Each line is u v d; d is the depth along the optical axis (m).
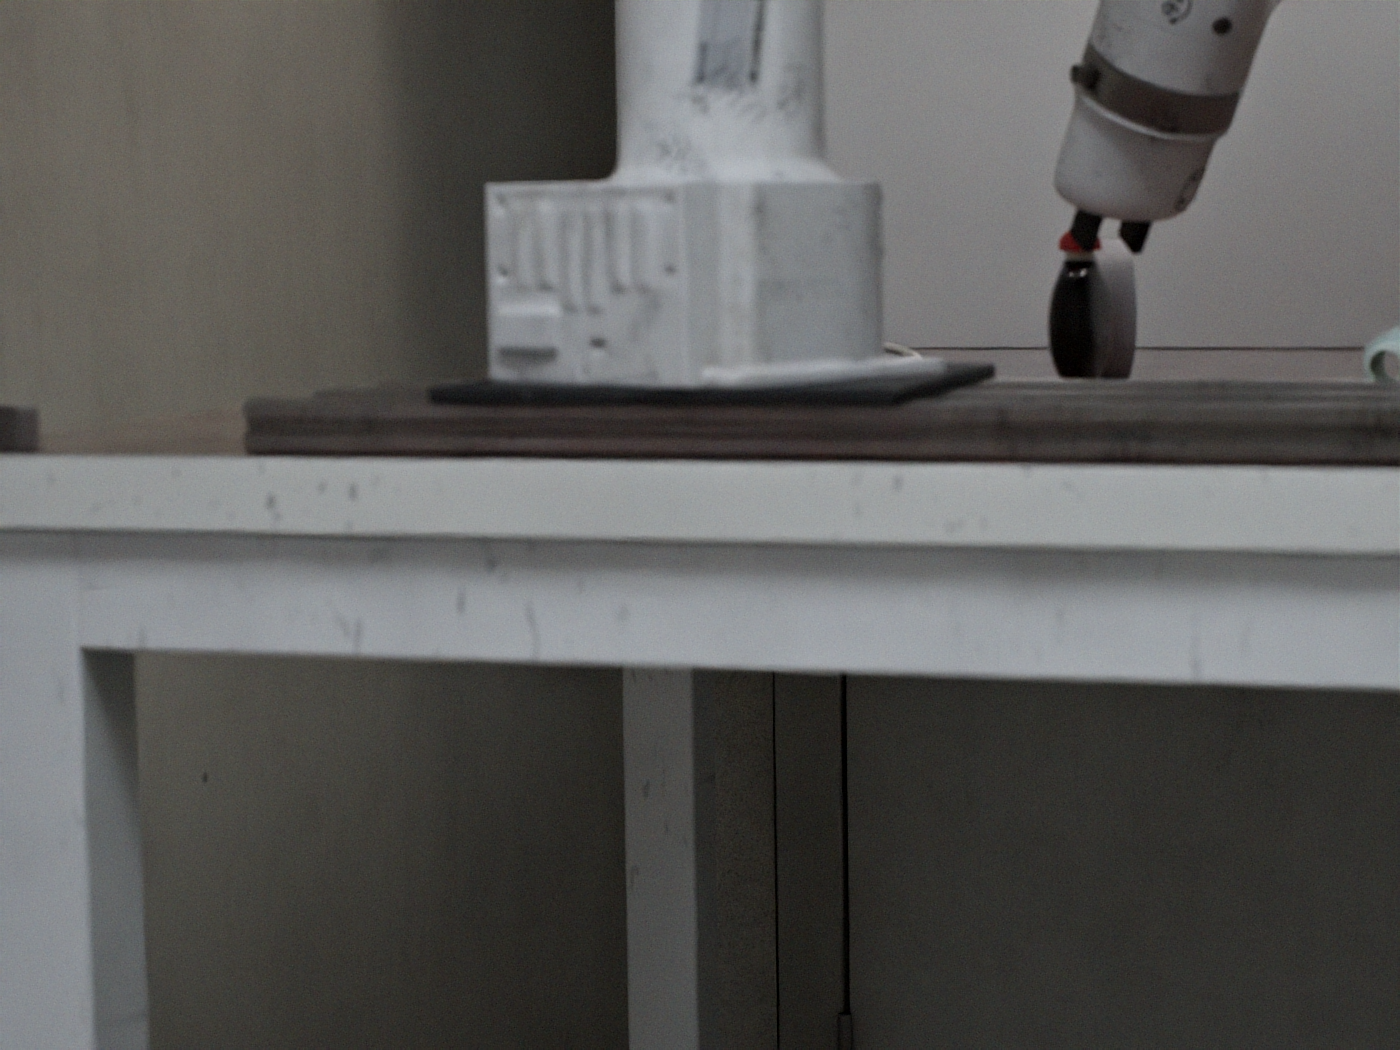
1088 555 1.097
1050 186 1.951
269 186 1.959
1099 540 1.085
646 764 2.010
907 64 1.971
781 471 1.117
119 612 1.215
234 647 1.202
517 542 1.162
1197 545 1.075
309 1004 2.035
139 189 1.799
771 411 1.129
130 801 1.266
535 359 1.172
